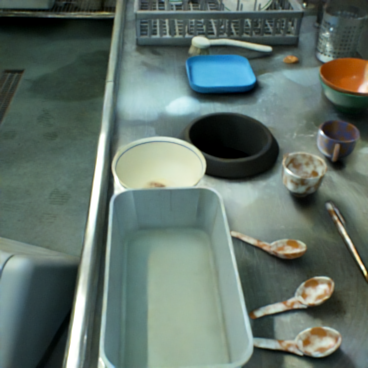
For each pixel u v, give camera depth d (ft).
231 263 2.060
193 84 3.817
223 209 2.301
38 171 7.516
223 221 2.252
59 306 2.978
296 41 4.621
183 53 4.444
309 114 3.627
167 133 3.391
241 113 3.624
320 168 2.850
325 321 2.200
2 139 8.183
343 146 3.012
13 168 7.563
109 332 1.857
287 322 2.190
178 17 4.400
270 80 4.051
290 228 2.664
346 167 3.115
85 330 2.021
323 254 2.519
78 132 8.399
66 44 11.295
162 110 3.638
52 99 9.280
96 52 10.994
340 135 3.229
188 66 4.191
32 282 2.563
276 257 2.494
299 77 4.101
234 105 3.716
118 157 2.790
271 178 3.011
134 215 2.493
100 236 2.488
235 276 1.984
